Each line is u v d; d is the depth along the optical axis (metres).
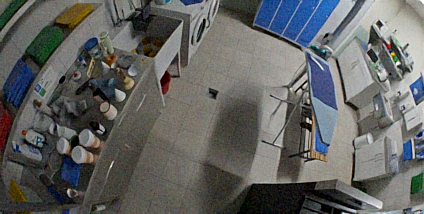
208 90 2.048
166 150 1.635
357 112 2.337
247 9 2.882
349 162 1.845
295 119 2.035
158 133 1.701
